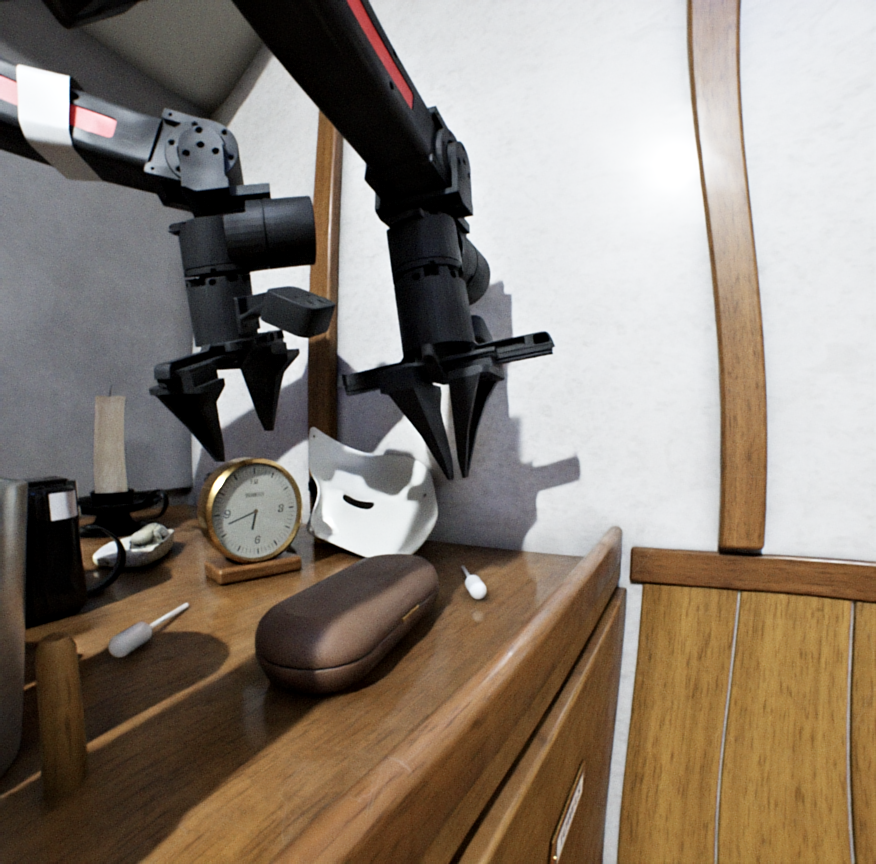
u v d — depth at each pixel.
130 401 0.684
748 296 0.337
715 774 0.365
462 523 0.508
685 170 0.373
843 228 0.312
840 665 0.317
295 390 0.640
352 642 0.197
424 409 0.335
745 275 0.337
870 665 0.307
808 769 0.329
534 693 0.192
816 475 0.330
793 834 0.335
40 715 0.126
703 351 0.377
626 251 0.408
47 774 0.125
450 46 0.497
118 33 0.605
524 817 0.164
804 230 0.326
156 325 0.720
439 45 0.505
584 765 0.263
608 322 0.421
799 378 0.335
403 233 0.329
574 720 0.235
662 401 0.398
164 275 0.726
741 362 0.344
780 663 0.340
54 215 0.567
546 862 0.200
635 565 0.406
